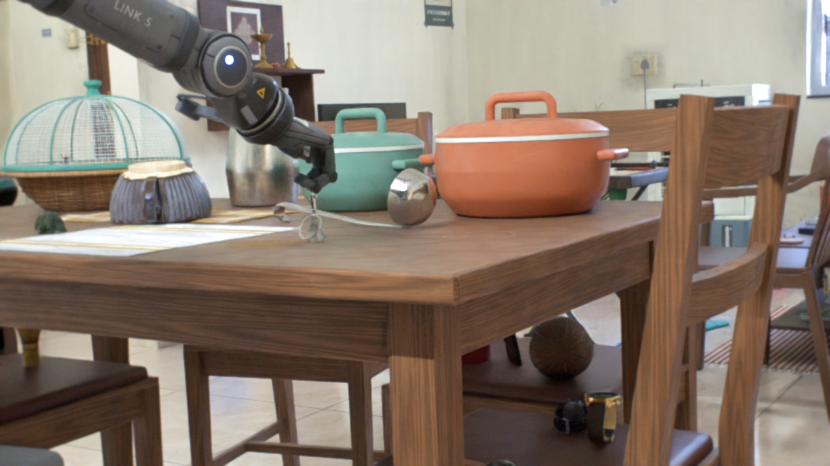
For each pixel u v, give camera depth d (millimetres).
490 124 1436
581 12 6218
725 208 5526
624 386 1590
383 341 1075
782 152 1334
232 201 1836
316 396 3628
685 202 1029
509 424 1504
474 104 6638
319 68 5385
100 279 1183
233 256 1151
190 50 1048
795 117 1335
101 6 976
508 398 1726
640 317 1565
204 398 2276
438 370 1046
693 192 1024
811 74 5714
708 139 1033
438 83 6350
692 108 1016
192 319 1204
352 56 5618
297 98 5099
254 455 3013
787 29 5654
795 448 2899
